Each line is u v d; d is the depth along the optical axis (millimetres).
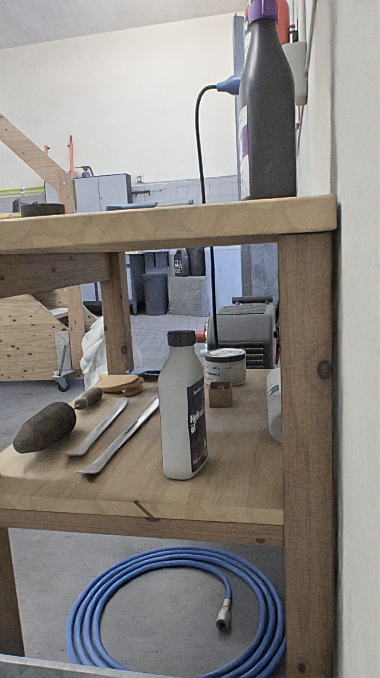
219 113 6281
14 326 2960
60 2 5567
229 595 1073
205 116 6322
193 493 631
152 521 617
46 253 915
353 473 425
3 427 2308
